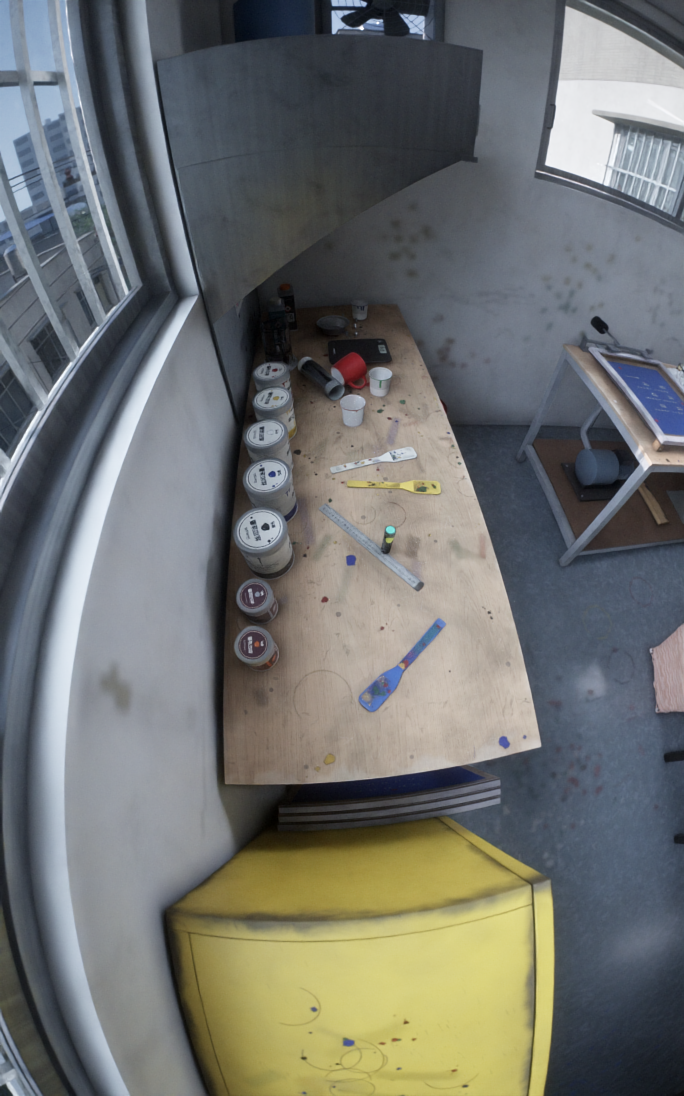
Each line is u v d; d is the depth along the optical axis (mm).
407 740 640
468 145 446
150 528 501
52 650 300
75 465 386
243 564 834
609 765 1216
